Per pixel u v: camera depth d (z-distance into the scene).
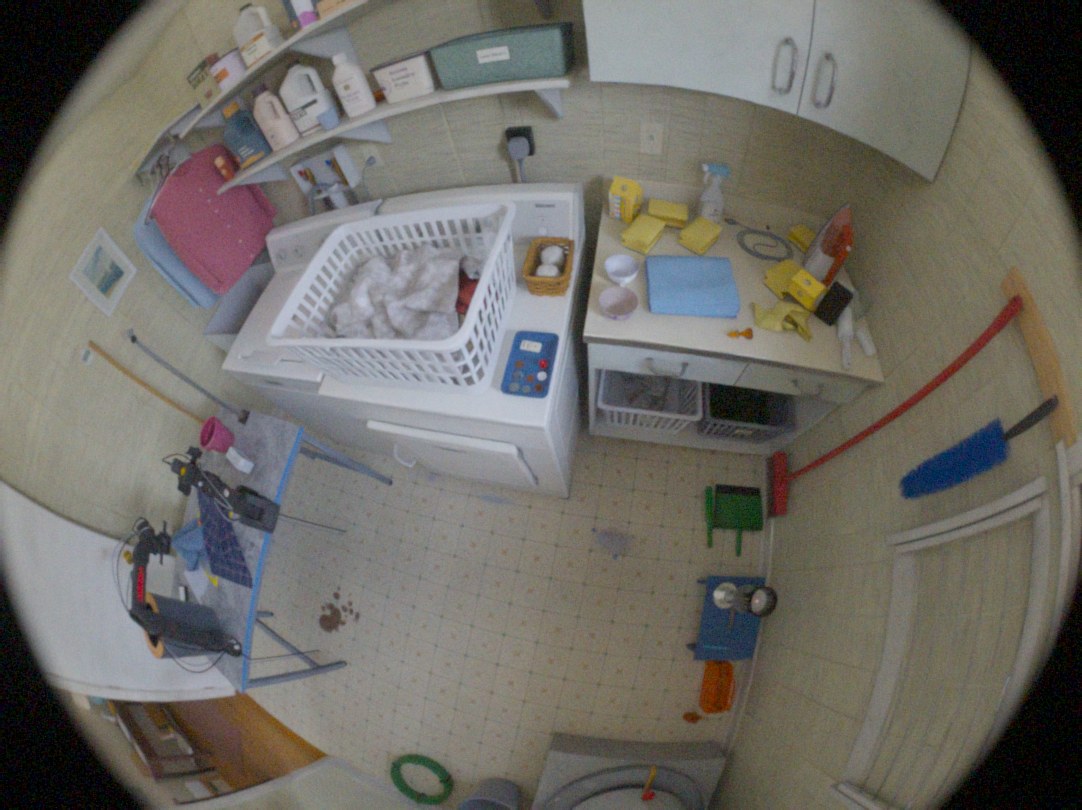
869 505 0.691
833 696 0.520
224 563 0.868
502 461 1.021
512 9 0.513
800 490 1.133
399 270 0.780
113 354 0.750
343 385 0.893
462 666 1.299
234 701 1.141
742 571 1.323
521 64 0.528
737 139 0.750
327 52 0.510
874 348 0.699
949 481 0.347
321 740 1.086
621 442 1.671
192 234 0.814
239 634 0.751
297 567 1.568
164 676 0.668
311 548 1.612
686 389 1.485
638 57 0.436
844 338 0.722
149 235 0.747
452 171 1.079
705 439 1.499
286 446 1.044
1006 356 0.221
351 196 1.154
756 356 0.771
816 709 0.557
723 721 1.013
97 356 0.648
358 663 1.319
